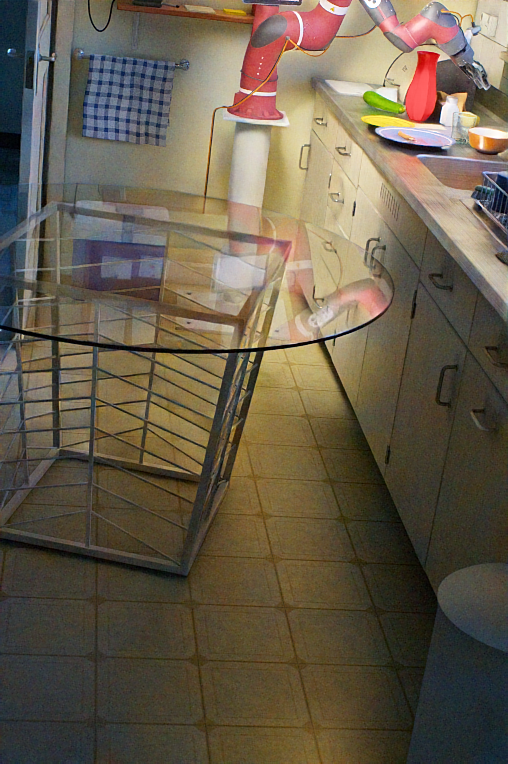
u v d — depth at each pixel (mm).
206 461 3037
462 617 2202
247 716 2721
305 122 5115
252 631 3020
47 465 3632
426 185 3544
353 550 3432
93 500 3517
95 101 4918
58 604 3028
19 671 2772
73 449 3733
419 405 3293
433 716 2288
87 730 2617
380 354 3738
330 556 3388
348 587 3254
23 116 4128
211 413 4149
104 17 4869
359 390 3974
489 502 2711
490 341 2773
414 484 3291
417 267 3409
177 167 5129
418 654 3013
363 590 3249
